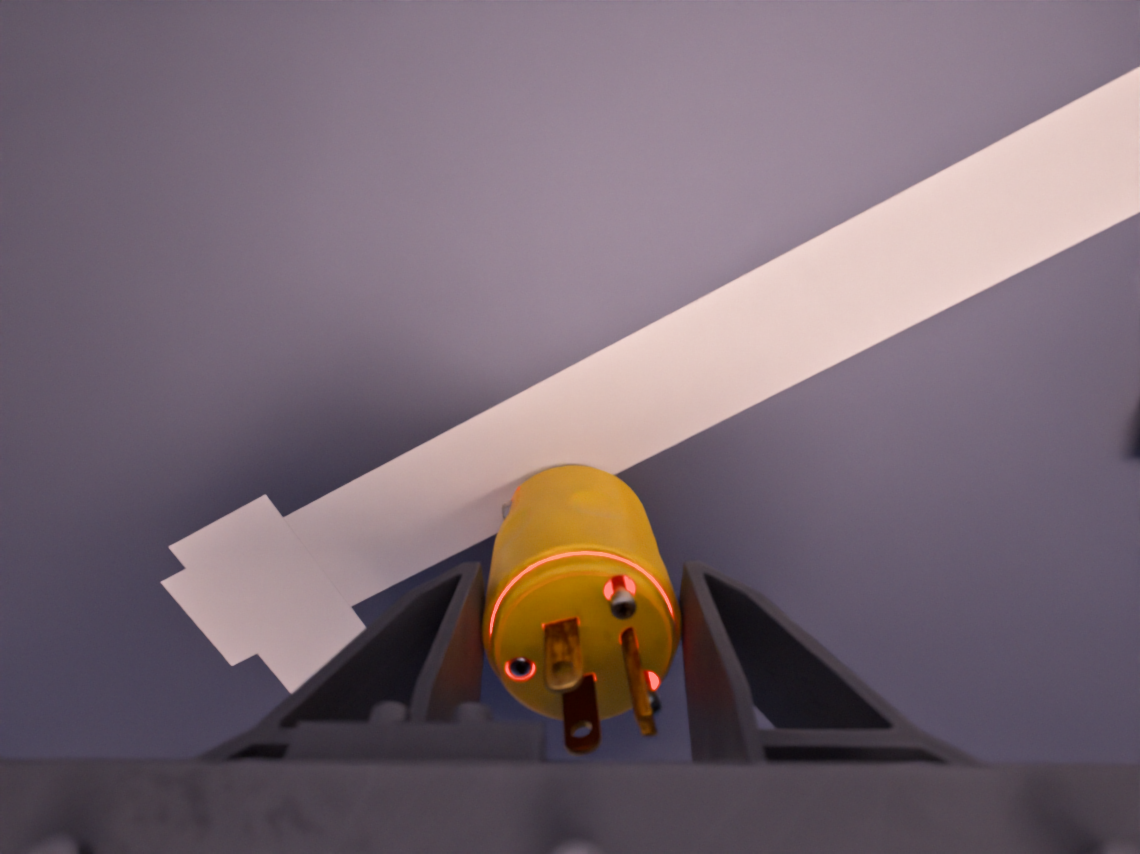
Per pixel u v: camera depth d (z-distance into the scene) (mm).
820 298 146
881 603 173
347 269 140
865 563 169
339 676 98
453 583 116
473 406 151
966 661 180
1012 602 174
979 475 162
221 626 167
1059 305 149
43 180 133
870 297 147
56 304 140
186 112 130
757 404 154
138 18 124
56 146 131
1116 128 137
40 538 157
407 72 129
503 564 122
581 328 146
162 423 150
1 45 125
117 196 134
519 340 147
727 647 91
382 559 163
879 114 135
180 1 124
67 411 148
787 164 137
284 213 136
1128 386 156
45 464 152
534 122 133
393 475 156
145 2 124
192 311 142
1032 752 191
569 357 148
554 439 154
